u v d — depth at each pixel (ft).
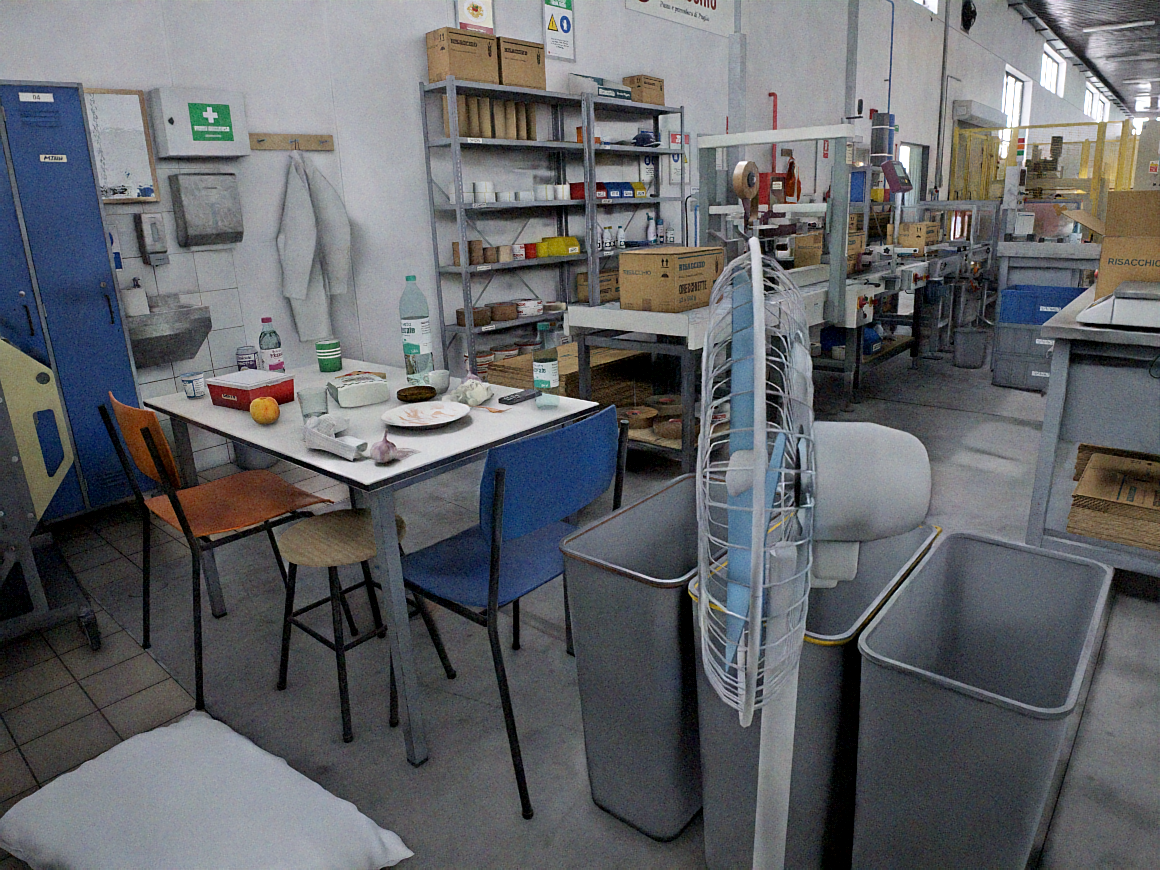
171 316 10.566
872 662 3.319
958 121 41.738
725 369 14.325
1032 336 15.093
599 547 4.914
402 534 6.116
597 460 5.290
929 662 4.527
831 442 1.990
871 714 3.418
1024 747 2.966
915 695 3.233
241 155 11.685
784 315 11.340
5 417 6.451
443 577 5.348
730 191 14.896
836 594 5.133
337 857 4.240
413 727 5.446
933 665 4.624
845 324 12.780
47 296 8.940
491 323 15.752
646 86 18.391
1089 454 8.617
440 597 5.188
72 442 9.431
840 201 11.829
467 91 14.611
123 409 6.039
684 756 4.602
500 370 12.264
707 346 1.807
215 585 7.659
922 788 3.342
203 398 7.012
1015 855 3.163
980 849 3.229
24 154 8.482
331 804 4.611
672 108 19.106
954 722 3.144
